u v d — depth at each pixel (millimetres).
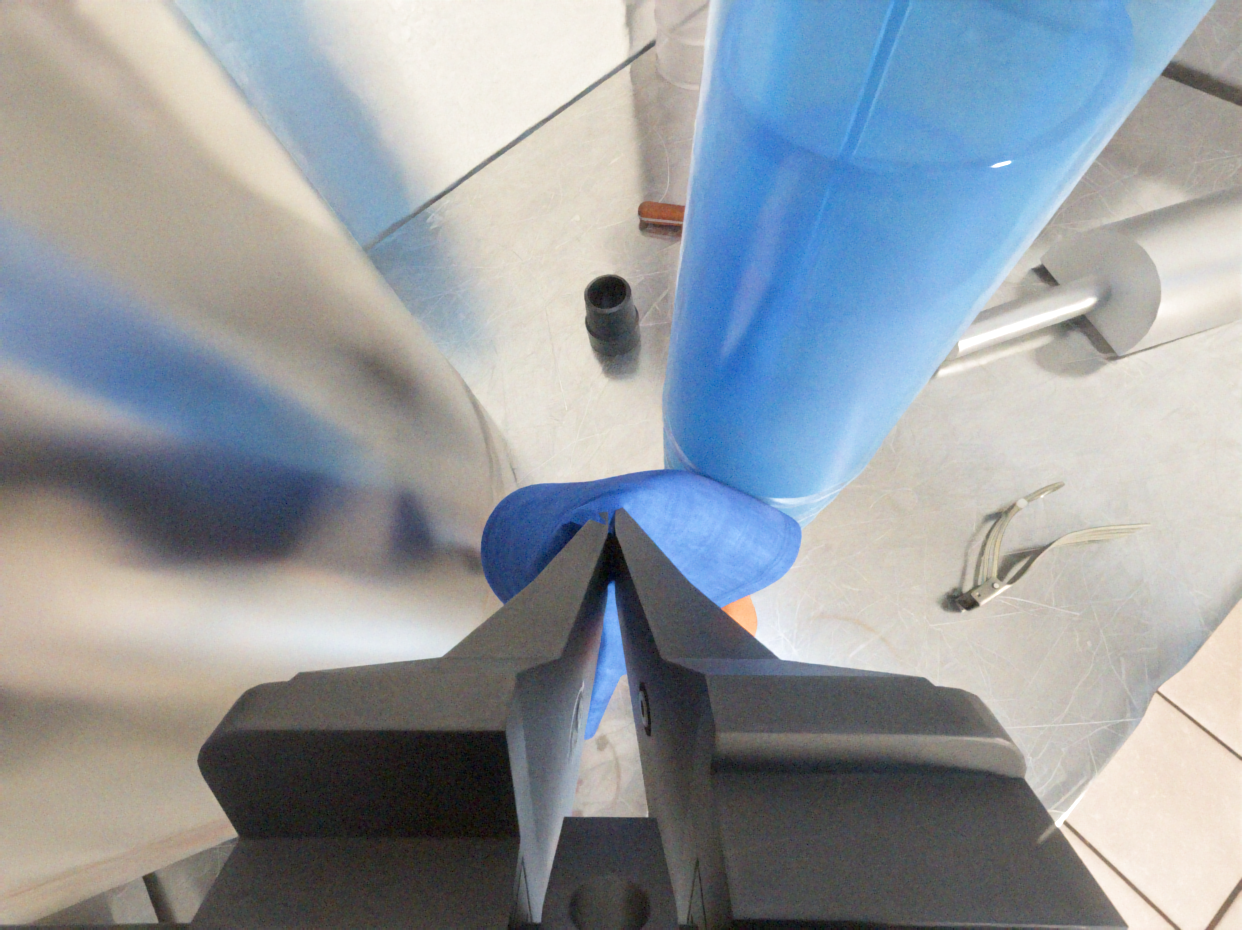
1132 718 256
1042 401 319
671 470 162
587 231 409
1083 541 288
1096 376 321
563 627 77
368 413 161
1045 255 345
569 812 88
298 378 130
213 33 292
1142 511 290
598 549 102
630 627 97
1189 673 980
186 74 116
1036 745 257
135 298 90
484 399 364
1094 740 255
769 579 195
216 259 109
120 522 90
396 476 175
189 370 100
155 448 94
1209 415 305
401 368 193
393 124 386
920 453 315
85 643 90
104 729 99
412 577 190
